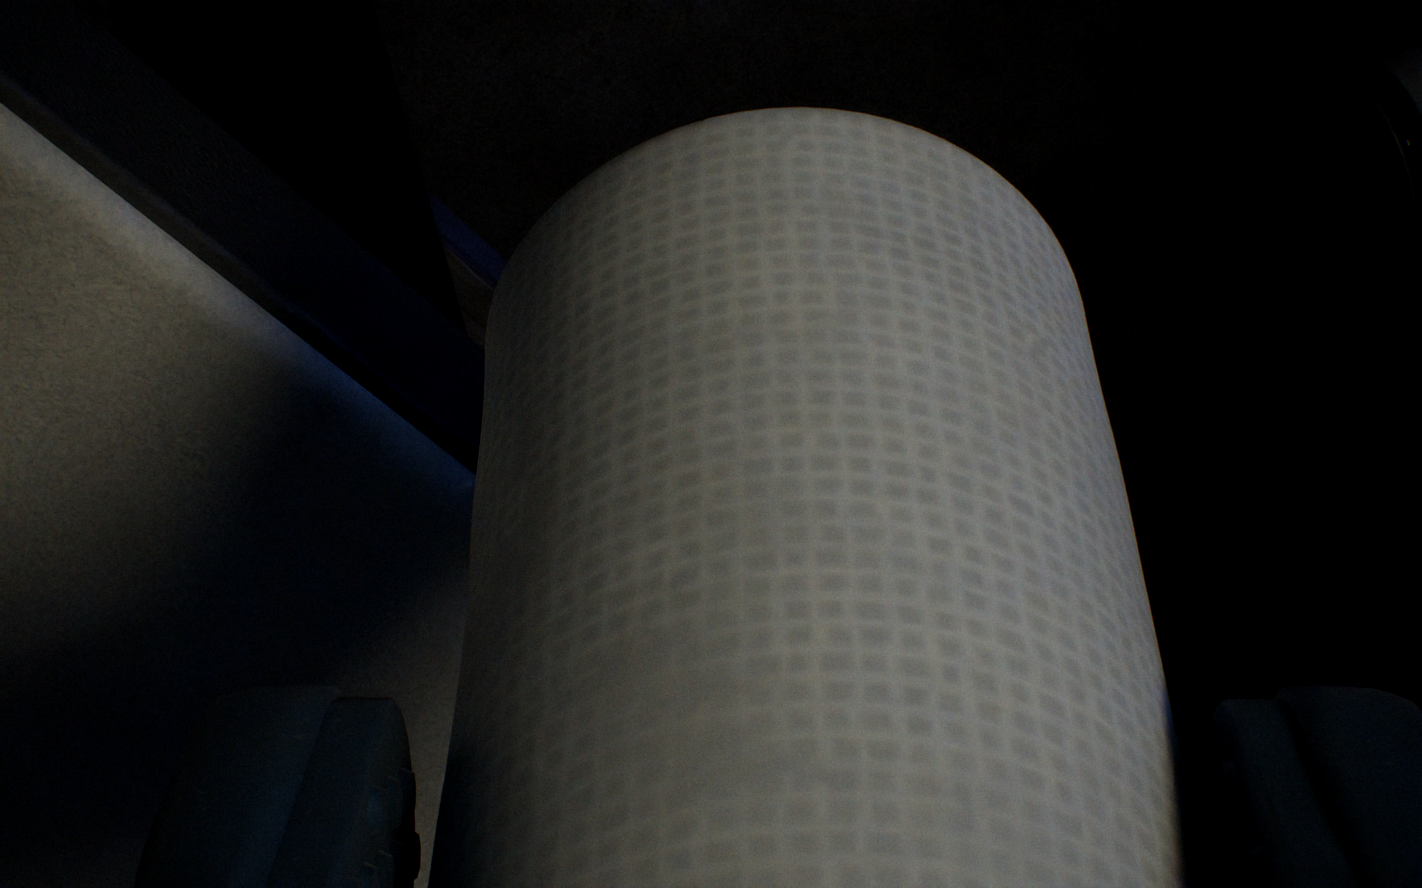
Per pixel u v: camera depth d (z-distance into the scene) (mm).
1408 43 1455
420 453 252
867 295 144
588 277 154
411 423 251
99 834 280
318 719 128
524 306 160
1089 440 146
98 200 219
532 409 149
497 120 1321
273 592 259
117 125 225
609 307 150
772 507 129
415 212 432
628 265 152
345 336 243
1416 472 1758
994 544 130
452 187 1345
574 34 1294
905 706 118
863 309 143
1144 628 138
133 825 281
